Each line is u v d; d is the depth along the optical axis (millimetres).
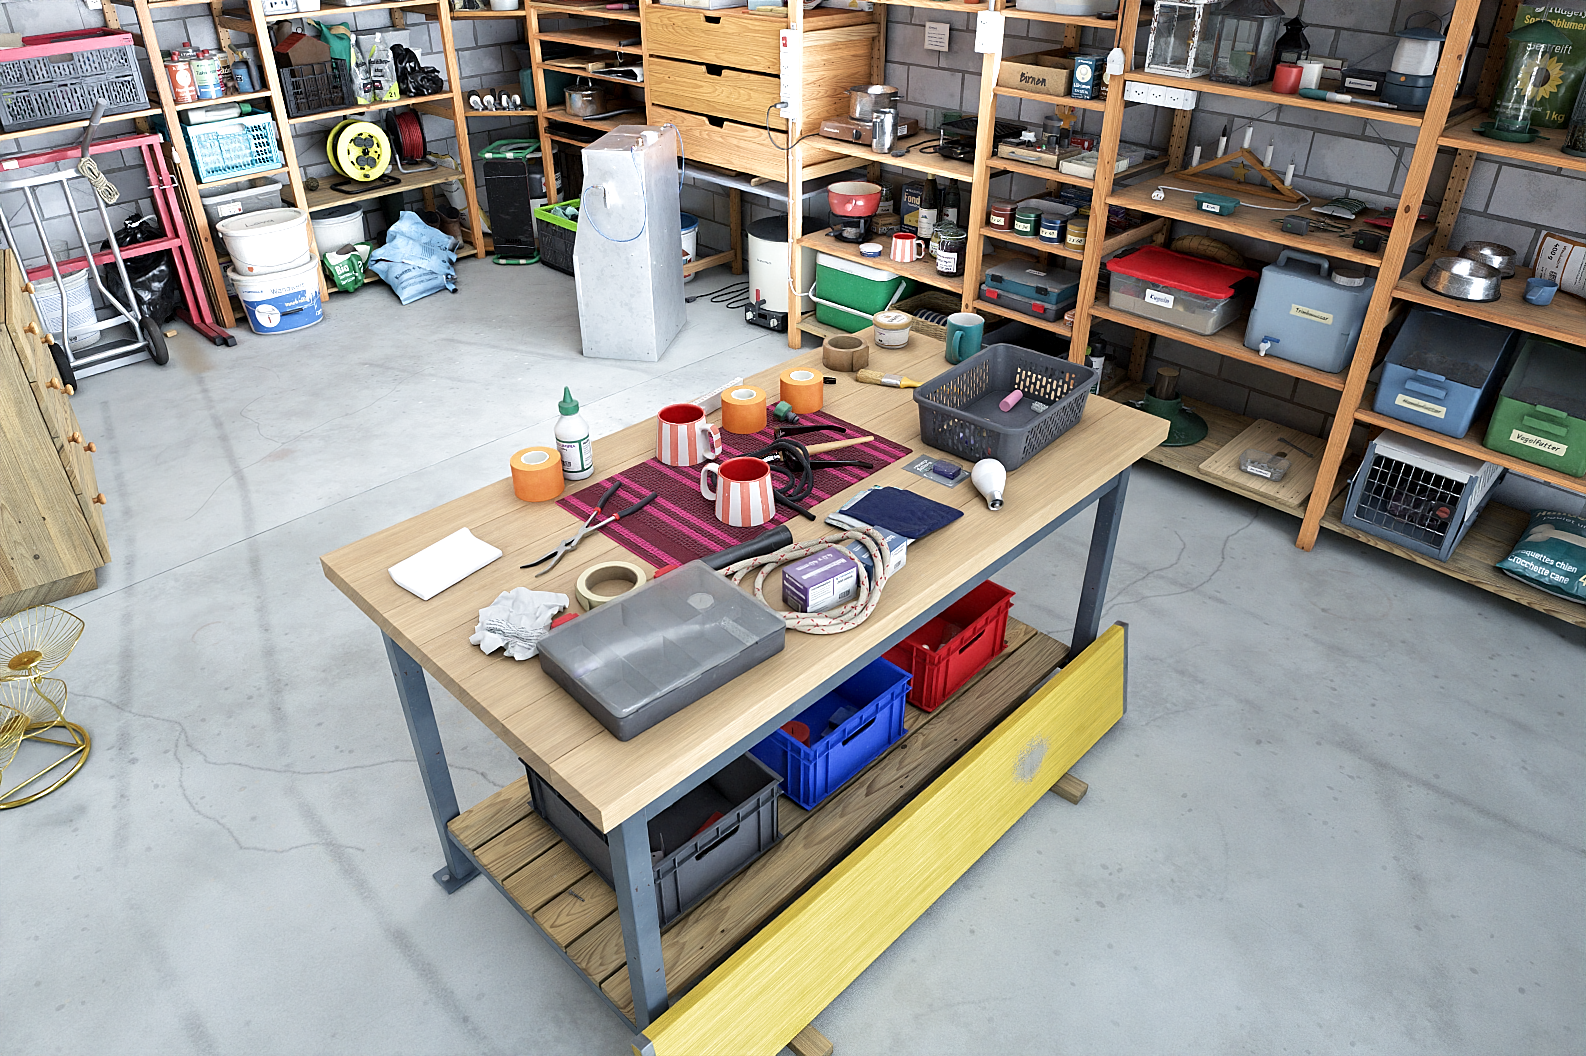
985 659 2312
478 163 5635
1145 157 3314
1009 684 2278
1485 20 2627
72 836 2117
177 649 2641
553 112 4884
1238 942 1925
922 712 2203
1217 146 3263
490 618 1471
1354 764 2312
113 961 1870
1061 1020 1795
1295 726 2417
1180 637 2701
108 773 2271
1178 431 3378
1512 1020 1774
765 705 1362
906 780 2039
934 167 3460
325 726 2409
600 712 1300
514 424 3715
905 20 3889
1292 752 2345
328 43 4622
